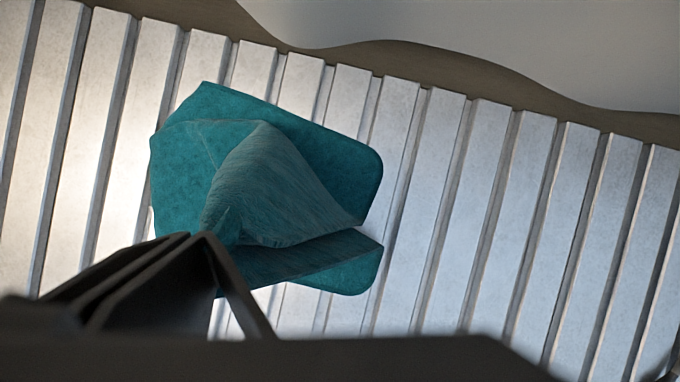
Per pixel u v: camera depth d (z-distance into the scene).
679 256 0.283
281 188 0.158
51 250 0.268
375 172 0.270
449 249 0.277
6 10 0.257
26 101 0.261
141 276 0.064
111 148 0.277
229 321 0.275
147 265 0.073
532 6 0.188
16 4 0.257
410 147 0.284
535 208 0.289
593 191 0.281
